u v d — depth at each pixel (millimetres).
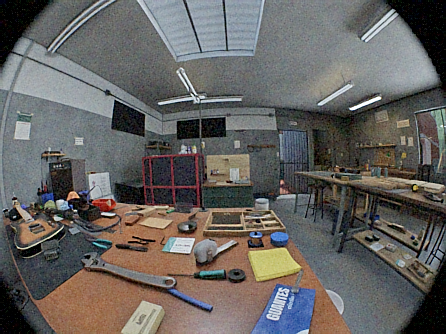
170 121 4265
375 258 772
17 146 421
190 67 1969
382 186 705
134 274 298
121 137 2448
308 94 2708
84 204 826
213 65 1958
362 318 281
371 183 833
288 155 5823
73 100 1160
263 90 2859
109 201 887
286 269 331
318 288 232
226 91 2993
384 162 2165
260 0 703
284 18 827
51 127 893
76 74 1048
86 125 1523
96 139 1783
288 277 306
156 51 1415
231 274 338
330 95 2047
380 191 674
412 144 1111
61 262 233
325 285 789
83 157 1532
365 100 1984
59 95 890
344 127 3734
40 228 293
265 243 511
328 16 558
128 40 1033
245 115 4058
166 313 205
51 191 869
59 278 167
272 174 4153
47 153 842
